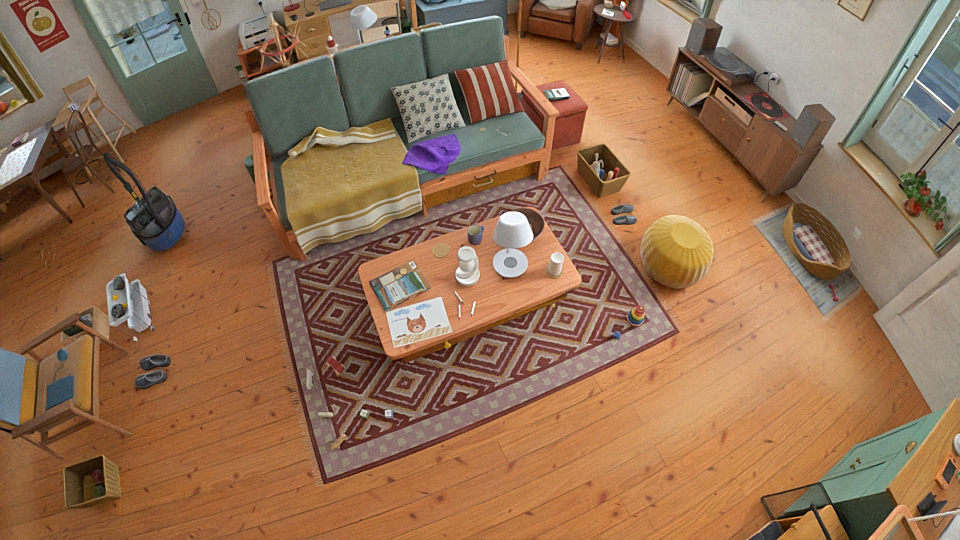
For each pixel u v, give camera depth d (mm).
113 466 2016
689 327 2658
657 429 2315
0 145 3005
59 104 3161
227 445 2221
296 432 2292
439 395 2429
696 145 3615
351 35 4392
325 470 2180
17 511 1787
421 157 2832
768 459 2177
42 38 2599
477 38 2859
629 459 2229
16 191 2605
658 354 2563
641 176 3372
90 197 3356
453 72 2970
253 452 2212
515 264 2374
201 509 2003
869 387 2371
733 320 2681
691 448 2246
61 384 1904
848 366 2466
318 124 2812
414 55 2772
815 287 2811
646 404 2397
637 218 3134
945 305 2025
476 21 2788
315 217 2638
